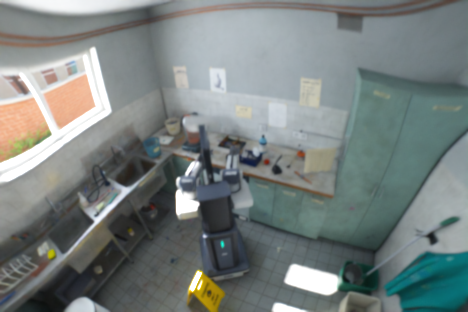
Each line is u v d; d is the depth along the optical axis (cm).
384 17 128.2
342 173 181.6
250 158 231.0
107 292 200.3
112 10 165.1
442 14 117.3
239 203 166.8
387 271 162.0
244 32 196.8
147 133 294.3
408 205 159.7
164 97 301.2
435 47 125.1
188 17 210.1
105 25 180.3
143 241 263.4
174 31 228.9
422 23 121.6
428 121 116.1
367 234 204.9
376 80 132.3
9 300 119.7
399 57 138.3
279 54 195.6
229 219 157.2
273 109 235.5
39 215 164.2
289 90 213.8
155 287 211.5
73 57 172.3
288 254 237.9
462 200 101.6
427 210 127.5
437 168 126.6
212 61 233.8
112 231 249.6
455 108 105.5
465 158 106.2
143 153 267.0
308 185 202.1
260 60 208.6
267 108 238.5
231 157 185.0
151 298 199.9
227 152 255.3
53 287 180.4
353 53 159.2
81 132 196.2
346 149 171.9
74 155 196.1
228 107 262.1
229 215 154.9
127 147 264.7
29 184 151.8
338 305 176.4
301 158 233.1
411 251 133.4
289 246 246.5
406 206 161.4
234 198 169.0
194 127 131.6
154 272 227.3
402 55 136.3
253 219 268.1
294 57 190.5
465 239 96.0
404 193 156.4
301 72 196.4
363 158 162.9
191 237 267.4
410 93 113.5
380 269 179.9
